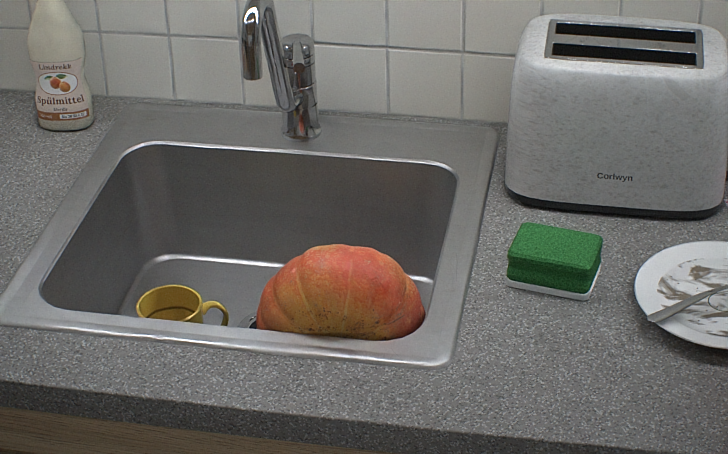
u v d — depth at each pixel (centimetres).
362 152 183.0
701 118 160.1
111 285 181.8
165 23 190.2
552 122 163.8
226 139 186.8
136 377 146.4
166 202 191.1
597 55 165.6
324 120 190.2
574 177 167.0
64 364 148.4
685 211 166.9
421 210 184.4
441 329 151.5
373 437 140.7
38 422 155.6
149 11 189.6
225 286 188.7
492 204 172.3
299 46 177.4
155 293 172.5
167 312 174.5
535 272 156.4
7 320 154.5
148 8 189.4
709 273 157.9
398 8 182.6
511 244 157.4
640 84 159.2
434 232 185.0
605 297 155.8
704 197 166.0
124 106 195.8
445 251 163.7
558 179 167.7
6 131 191.0
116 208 182.9
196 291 171.6
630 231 166.6
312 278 149.8
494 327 151.9
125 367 147.8
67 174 180.9
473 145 183.7
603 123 162.4
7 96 199.5
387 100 190.3
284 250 191.4
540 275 156.2
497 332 151.2
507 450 138.3
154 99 197.2
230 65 191.9
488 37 182.4
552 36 167.0
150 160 187.8
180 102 196.2
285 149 184.2
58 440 156.5
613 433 137.2
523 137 166.5
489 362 147.0
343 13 184.4
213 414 143.1
